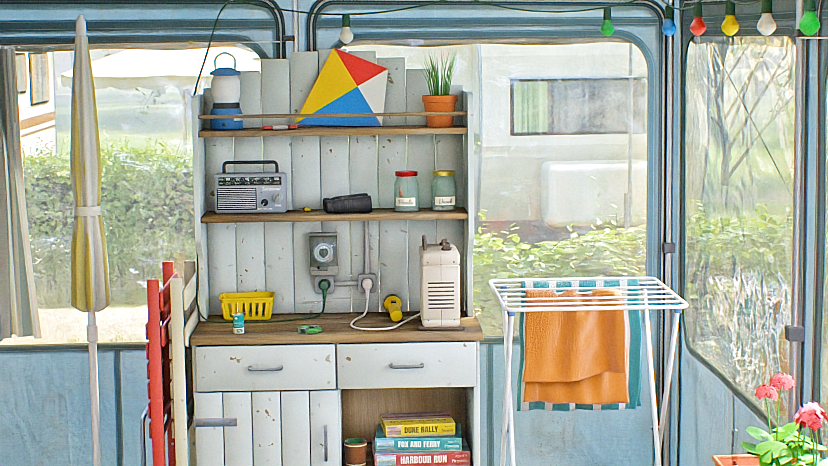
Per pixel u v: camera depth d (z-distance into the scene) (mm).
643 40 5179
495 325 8572
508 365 4761
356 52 5083
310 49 5144
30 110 19676
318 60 5153
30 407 5271
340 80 5064
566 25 5171
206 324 5003
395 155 5128
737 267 8550
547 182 14775
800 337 3711
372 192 5140
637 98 15131
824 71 3557
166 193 13583
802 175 3673
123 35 5125
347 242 5158
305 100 5096
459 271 4824
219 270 5155
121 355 5270
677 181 5239
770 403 8499
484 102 15013
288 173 5124
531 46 15053
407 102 5108
